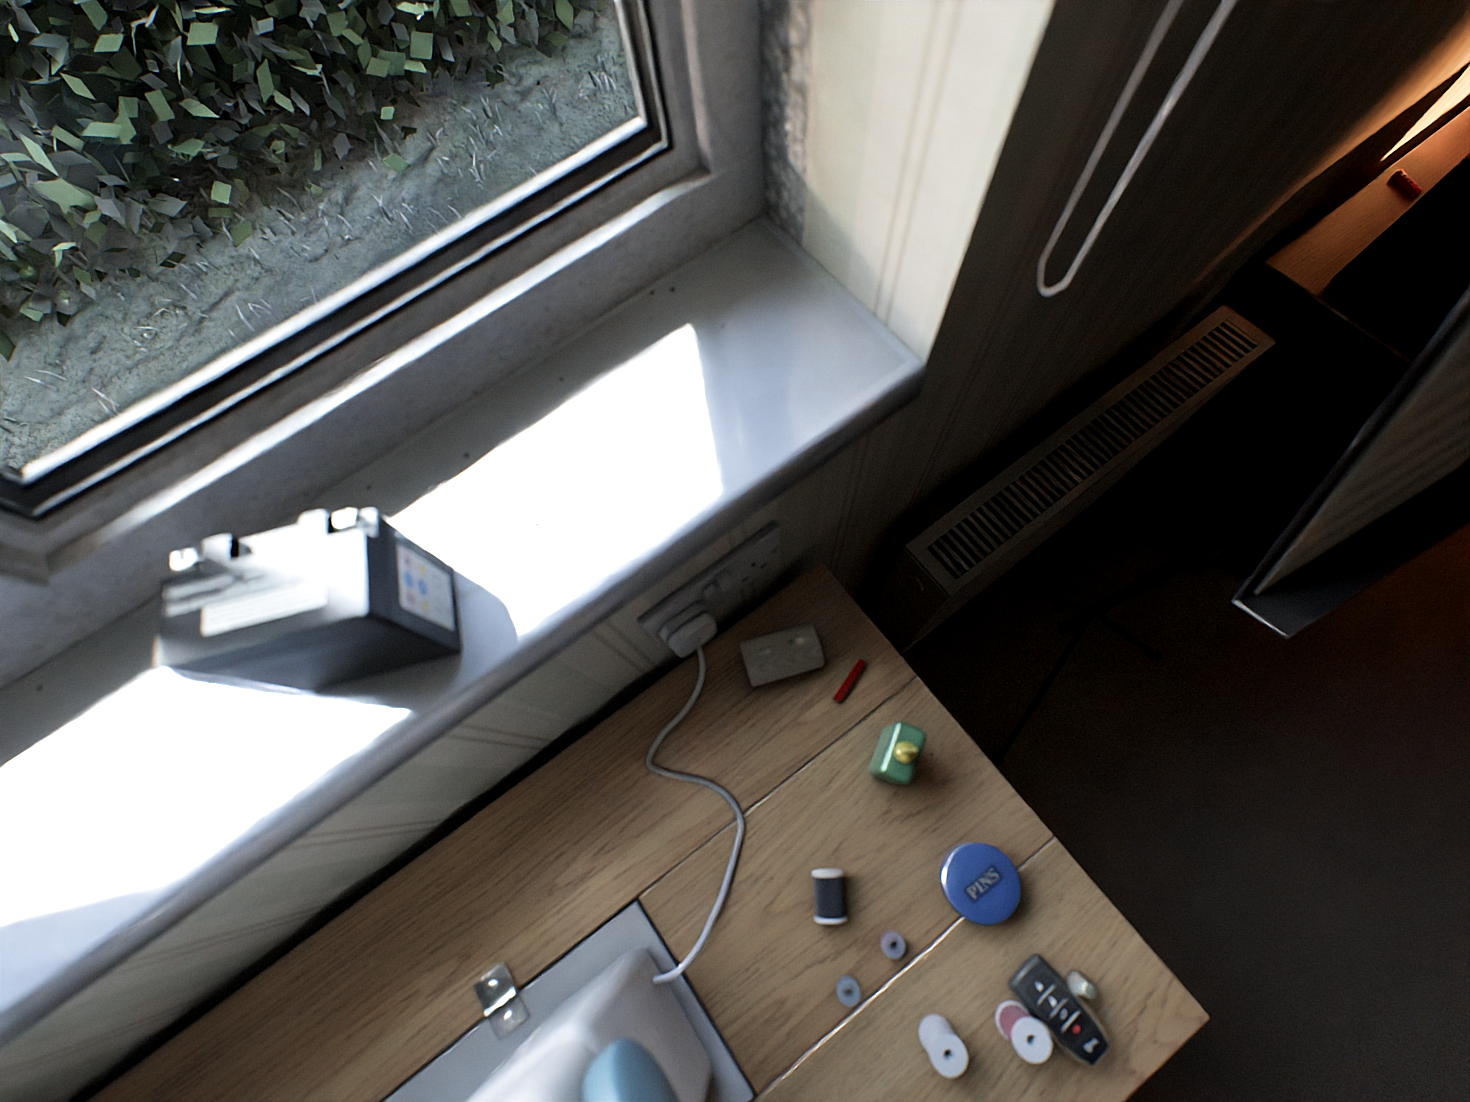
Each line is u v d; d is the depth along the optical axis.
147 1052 0.611
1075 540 1.434
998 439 0.828
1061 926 0.536
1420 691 1.277
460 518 0.448
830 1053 0.518
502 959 0.559
